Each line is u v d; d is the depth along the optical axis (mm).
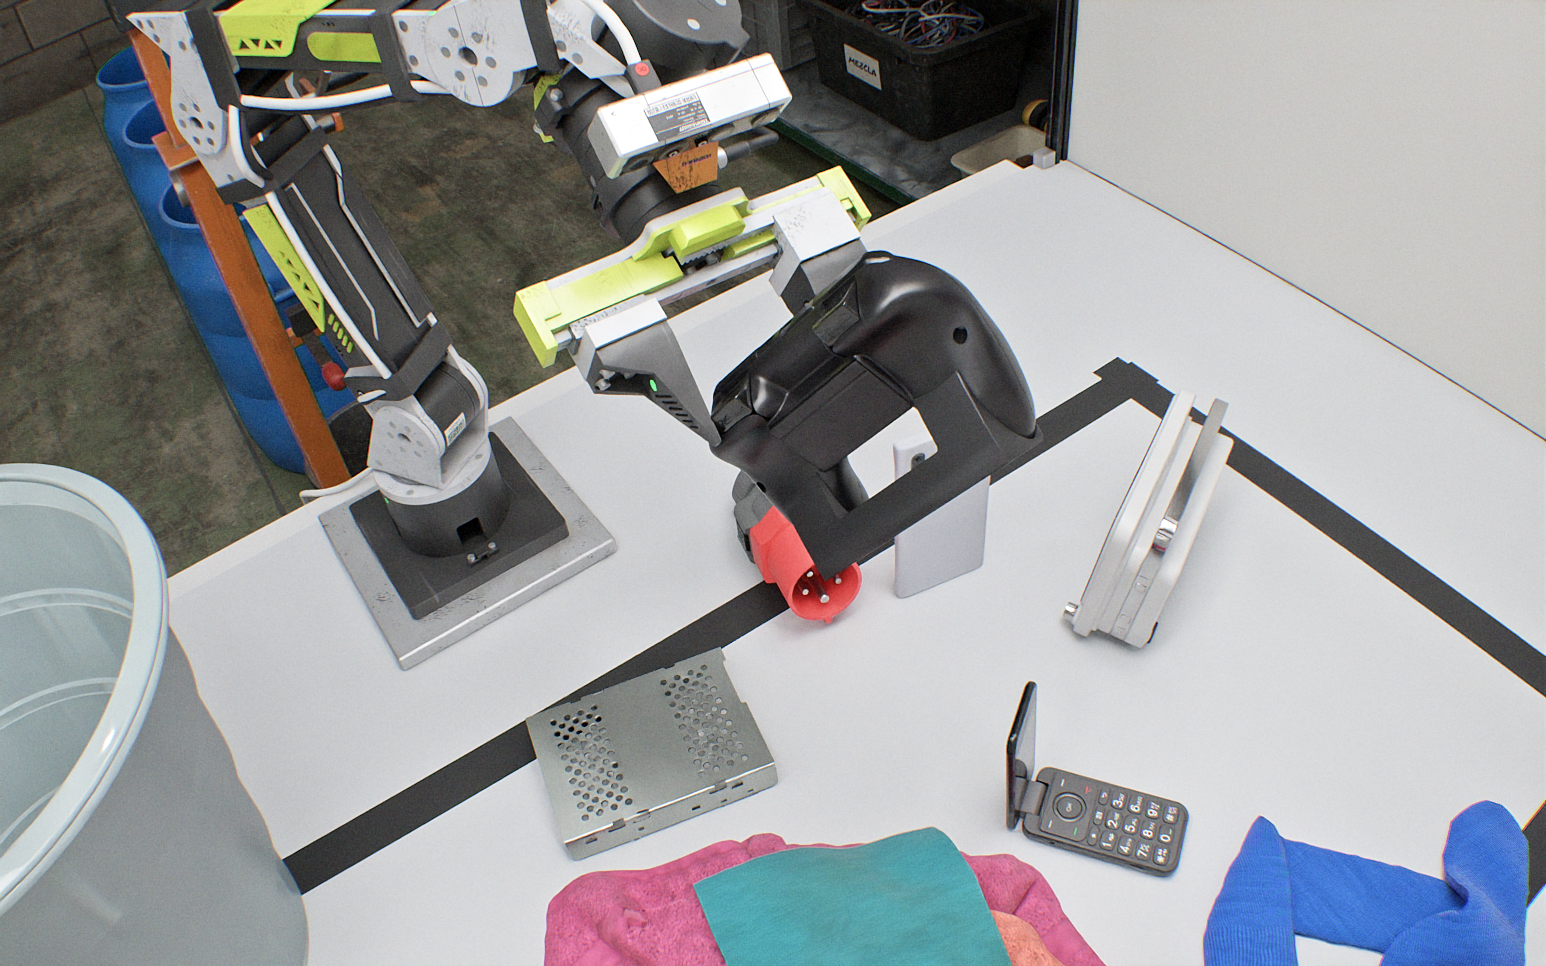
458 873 744
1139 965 658
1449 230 915
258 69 682
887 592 878
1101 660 816
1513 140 822
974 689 810
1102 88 1189
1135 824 711
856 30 2679
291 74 704
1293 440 950
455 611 882
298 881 746
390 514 899
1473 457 916
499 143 3333
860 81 2836
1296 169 1027
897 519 521
